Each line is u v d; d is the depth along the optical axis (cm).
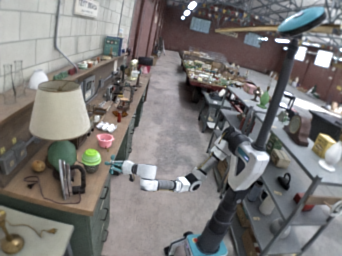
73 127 93.4
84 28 209.4
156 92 636.0
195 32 2339.9
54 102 85.0
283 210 135.9
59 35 160.0
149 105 518.4
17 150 97.9
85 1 184.7
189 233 163.6
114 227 191.0
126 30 428.3
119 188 241.9
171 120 460.2
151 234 193.6
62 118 88.5
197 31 2333.9
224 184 274.5
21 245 76.8
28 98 104.2
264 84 1468.9
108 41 286.4
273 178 172.3
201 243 144.0
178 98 624.4
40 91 84.0
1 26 88.2
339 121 347.2
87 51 238.9
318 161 132.5
